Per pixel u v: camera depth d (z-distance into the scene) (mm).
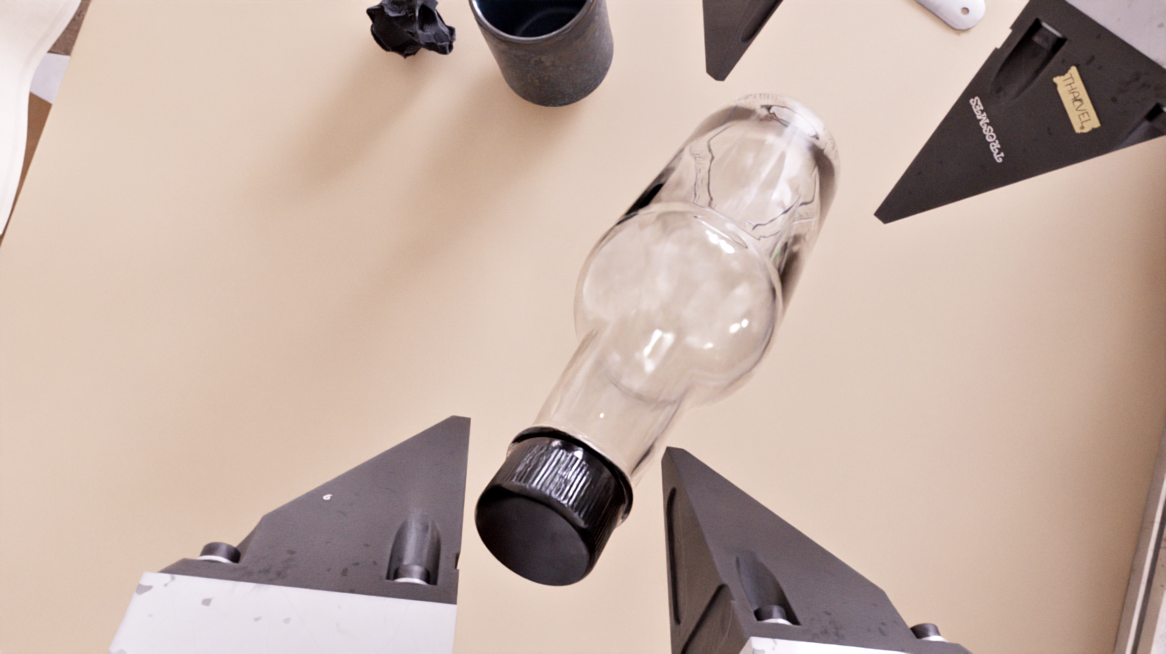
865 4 554
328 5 603
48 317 598
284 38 604
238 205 591
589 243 555
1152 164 517
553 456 165
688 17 568
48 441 585
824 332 529
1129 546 490
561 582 168
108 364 587
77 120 616
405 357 561
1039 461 503
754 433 526
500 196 568
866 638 133
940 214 529
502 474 165
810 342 529
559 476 161
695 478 174
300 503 136
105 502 574
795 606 137
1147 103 158
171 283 589
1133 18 153
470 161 574
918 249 528
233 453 567
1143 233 513
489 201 568
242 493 562
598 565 527
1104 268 513
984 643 493
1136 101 159
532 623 527
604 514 164
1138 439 497
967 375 514
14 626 570
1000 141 181
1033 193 524
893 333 523
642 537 526
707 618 146
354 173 583
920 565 503
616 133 563
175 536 564
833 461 517
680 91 562
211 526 562
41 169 615
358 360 565
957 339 518
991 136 182
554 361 548
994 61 174
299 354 570
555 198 563
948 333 519
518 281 558
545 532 161
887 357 522
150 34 618
